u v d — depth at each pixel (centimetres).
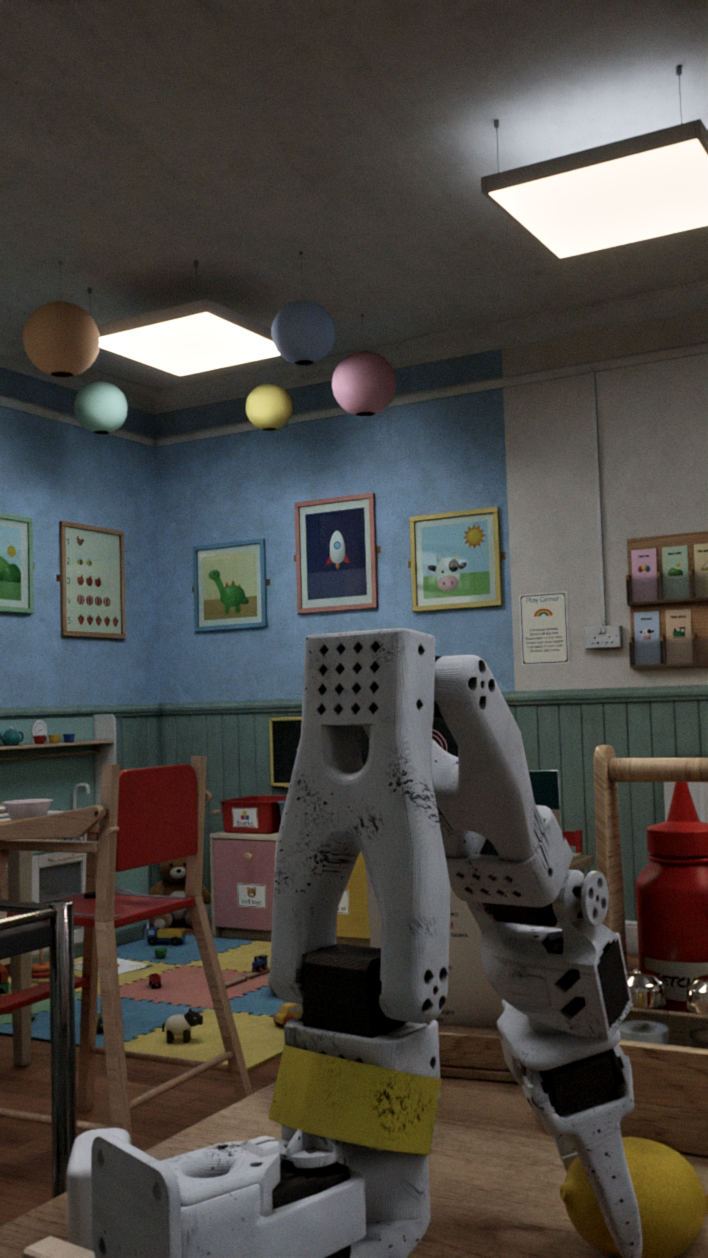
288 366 550.8
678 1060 69.2
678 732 461.4
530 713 492.1
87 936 295.3
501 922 56.2
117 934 508.4
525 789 48.9
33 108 310.2
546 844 51.3
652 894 79.0
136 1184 36.5
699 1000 71.3
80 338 405.0
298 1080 42.0
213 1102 303.9
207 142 331.8
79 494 547.8
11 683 504.6
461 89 307.3
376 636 44.4
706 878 78.2
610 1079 53.9
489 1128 74.0
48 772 516.3
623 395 477.7
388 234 400.9
